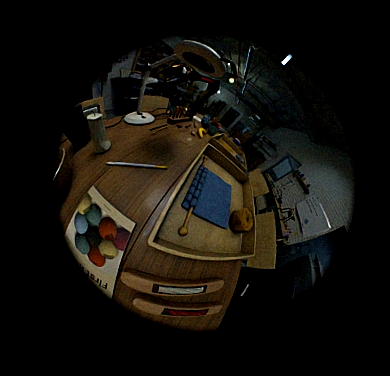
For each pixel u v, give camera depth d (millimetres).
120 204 98
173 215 155
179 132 351
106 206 68
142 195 139
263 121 4259
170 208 160
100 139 65
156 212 142
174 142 289
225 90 3598
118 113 738
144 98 296
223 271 128
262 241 299
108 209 70
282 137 2369
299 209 890
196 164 283
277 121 2415
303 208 803
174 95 2002
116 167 116
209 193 232
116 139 132
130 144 164
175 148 274
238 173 376
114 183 103
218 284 83
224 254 139
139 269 52
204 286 71
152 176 175
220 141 540
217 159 352
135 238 87
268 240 276
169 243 107
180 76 153
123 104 810
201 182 221
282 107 1288
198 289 61
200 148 375
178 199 182
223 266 139
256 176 752
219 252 157
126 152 148
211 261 137
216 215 209
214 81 255
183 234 129
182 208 176
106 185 86
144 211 127
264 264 181
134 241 82
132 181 136
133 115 183
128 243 72
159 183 179
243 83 1640
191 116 510
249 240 192
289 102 774
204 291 61
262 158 3002
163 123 319
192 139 381
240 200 332
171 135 302
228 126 6101
